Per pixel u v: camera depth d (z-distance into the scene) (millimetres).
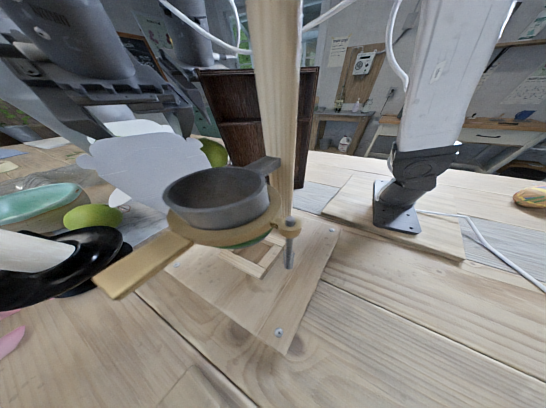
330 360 141
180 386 123
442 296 181
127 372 138
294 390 127
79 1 92
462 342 148
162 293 191
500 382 128
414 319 164
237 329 160
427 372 133
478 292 183
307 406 121
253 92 233
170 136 176
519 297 178
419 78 149
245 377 134
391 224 248
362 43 1630
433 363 138
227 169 118
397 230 244
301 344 150
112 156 160
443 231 245
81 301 186
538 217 281
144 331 161
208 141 239
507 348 144
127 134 253
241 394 127
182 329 162
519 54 1295
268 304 165
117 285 68
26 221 226
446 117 163
